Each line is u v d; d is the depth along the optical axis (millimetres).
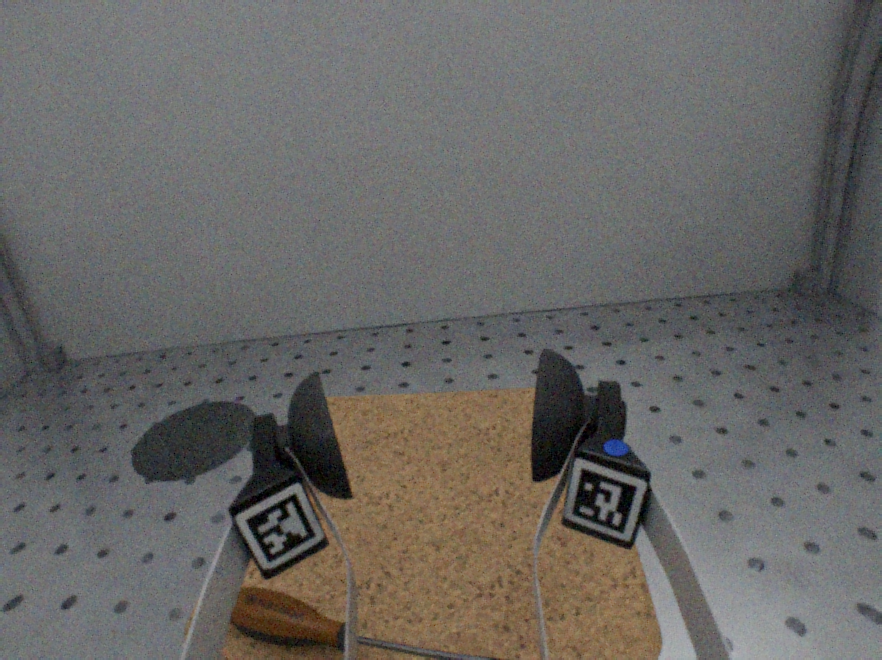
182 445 453
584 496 107
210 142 568
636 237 643
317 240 635
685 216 630
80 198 585
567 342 589
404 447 423
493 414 457
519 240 643
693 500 323
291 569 301
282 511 104
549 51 533
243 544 101
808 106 550
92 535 329
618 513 102
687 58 531
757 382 453
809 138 571
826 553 248
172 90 532
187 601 275
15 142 540
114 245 621
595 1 502
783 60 523
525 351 582
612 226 636
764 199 616
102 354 701
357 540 325
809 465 326
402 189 609
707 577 258
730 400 432
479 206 622
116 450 448
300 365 603
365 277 661
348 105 559
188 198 600
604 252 652
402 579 290
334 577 294
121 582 285
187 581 292
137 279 647
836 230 595
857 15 493
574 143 586
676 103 559
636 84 550
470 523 332
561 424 120
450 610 265
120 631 247
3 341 623
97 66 505
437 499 358
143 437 470
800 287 653
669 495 333
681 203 621
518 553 301
